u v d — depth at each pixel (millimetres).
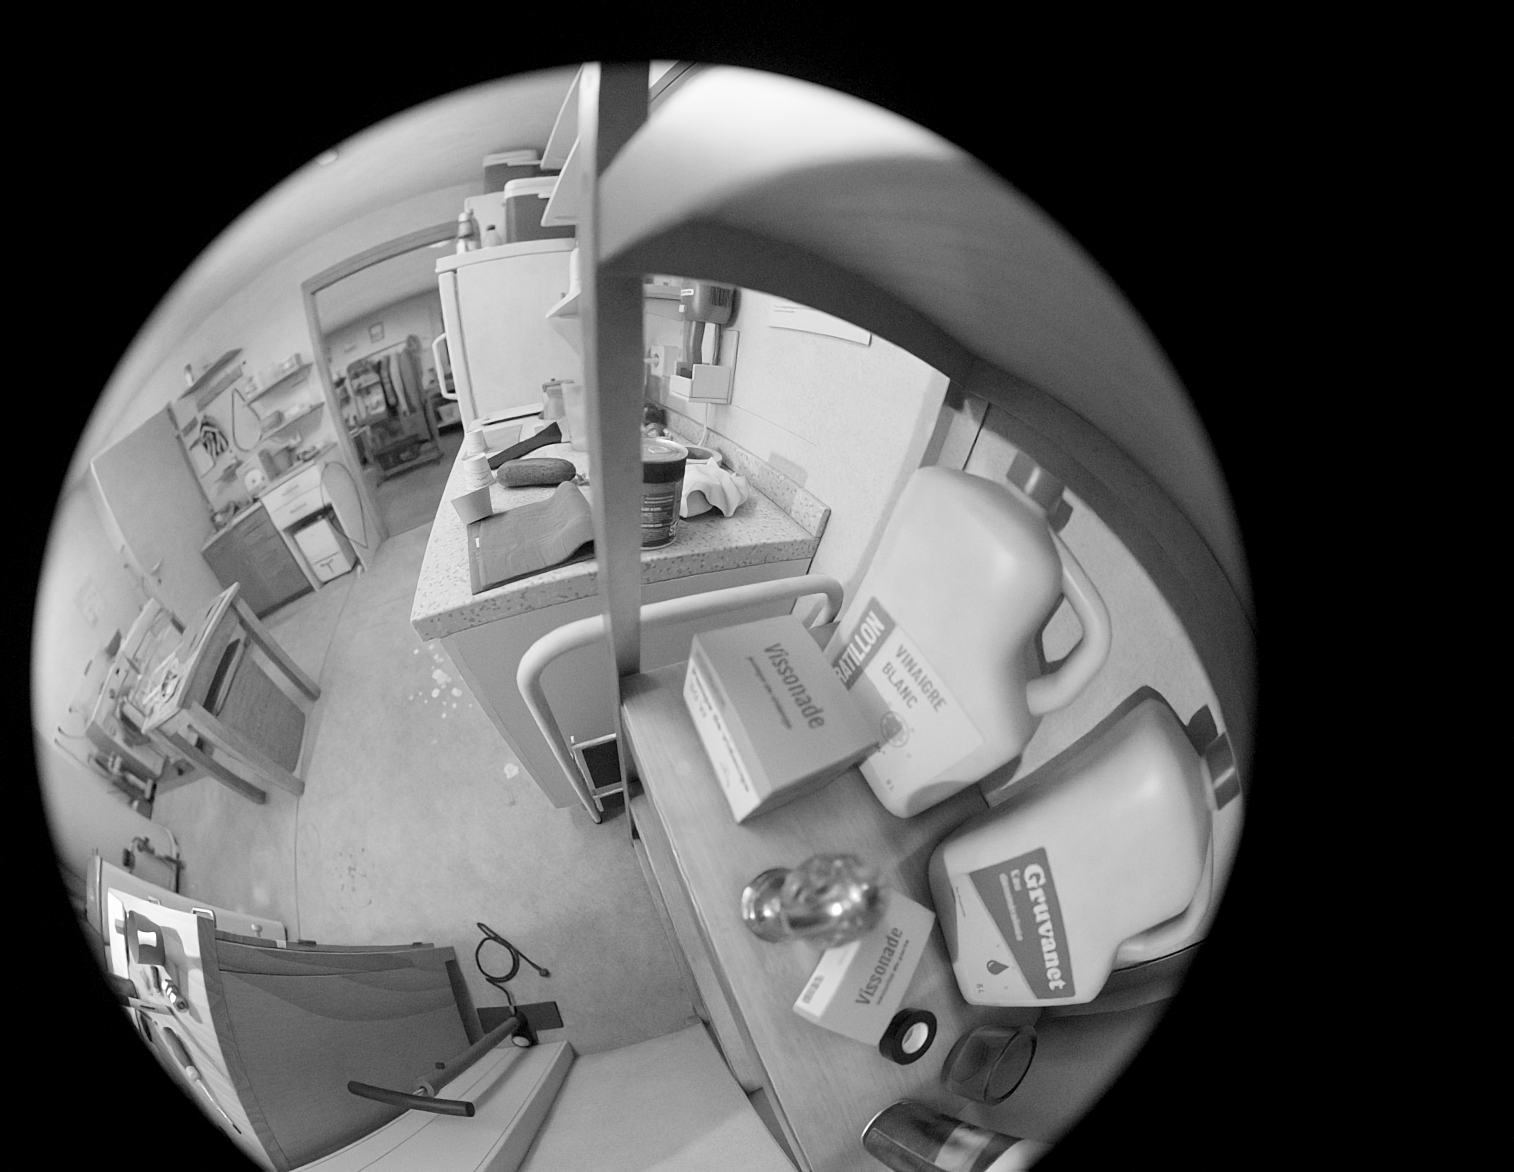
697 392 485
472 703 1296
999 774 244
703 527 441
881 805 266
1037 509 104
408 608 1628
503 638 410
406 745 1173
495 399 937
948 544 150
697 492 424
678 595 456
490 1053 554
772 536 437
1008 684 143
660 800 275
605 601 239
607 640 282
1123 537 69
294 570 1566
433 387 3195
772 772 198
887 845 244
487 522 442
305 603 1722
